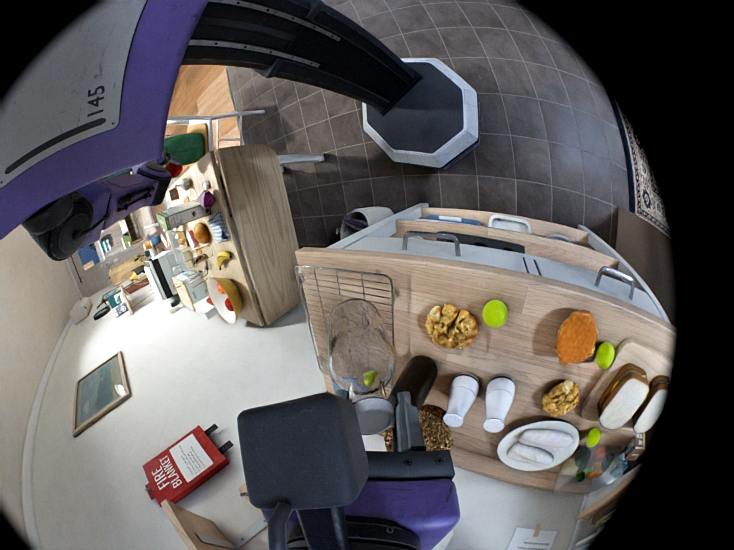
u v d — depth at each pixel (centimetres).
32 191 8.4
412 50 52.2
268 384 77.3
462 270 26.5
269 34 20.5
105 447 53.9
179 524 22.9
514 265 28.2
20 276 98.6
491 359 28.2
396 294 35.7
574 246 30.5
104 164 14.8
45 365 108.2
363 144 101.5
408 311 36.0
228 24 14.9
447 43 39.0
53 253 16.8
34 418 57.2
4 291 64.5
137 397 78.9
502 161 61.0
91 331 166.5
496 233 48.3
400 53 56.7
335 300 43.6
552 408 19.4
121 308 163.4
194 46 16.6
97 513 28.4
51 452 43.4
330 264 42.7
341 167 117.7
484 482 31.0
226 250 95.8
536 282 19.3
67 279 282.4
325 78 39.0
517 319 23.0
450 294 29.4
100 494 35.5
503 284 22.9
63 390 86.4
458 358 32.7
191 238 112.0
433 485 7.6
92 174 14.5
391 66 40.0
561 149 35.2
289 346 94.1
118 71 6.7
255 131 140.8
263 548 30.0
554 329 18.8
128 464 49.0
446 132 56.3
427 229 63.2
